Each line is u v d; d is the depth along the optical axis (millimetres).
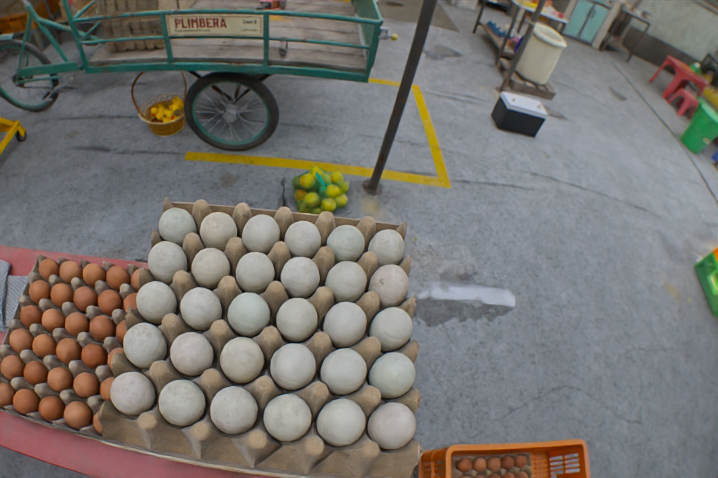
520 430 1167
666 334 1292
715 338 1227
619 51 3399
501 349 1353
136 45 1540
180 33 1371
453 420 1219
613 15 2814
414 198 1801
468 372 1314
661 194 1850
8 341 595
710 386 1093
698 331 1269
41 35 3162
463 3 3392
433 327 1426
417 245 1645
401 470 307
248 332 366
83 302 592
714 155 2139
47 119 2295
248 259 389
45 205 1852
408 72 1249
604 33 3051
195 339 345
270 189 1847
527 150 2031
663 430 1043
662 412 1089
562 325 1385
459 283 1529
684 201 1819
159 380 337
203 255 393
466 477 810
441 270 1569
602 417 1137
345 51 1501
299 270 380
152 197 1844
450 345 1379
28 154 2100
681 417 1052
